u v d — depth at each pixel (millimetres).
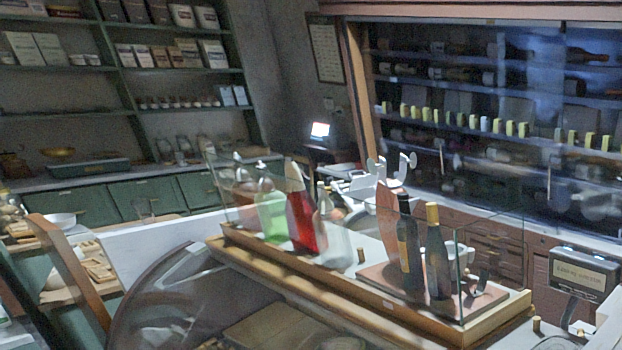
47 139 3277
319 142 4569
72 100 3319
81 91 3342
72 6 3176
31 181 3077
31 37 2939
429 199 3130
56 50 3087
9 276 1837
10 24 2978
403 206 1207
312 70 4158
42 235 1564
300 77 4298
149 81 3637
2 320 1583
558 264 1240
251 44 4148
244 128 4304
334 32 3781
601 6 1902
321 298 1370
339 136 4071
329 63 3976
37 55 2984
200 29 3634
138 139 3671
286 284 1456
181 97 3726
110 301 1918
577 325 1656
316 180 4623
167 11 3445
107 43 3227
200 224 1781
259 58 4236
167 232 1700
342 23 2838
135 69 3392
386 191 1324
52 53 3077
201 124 4014
